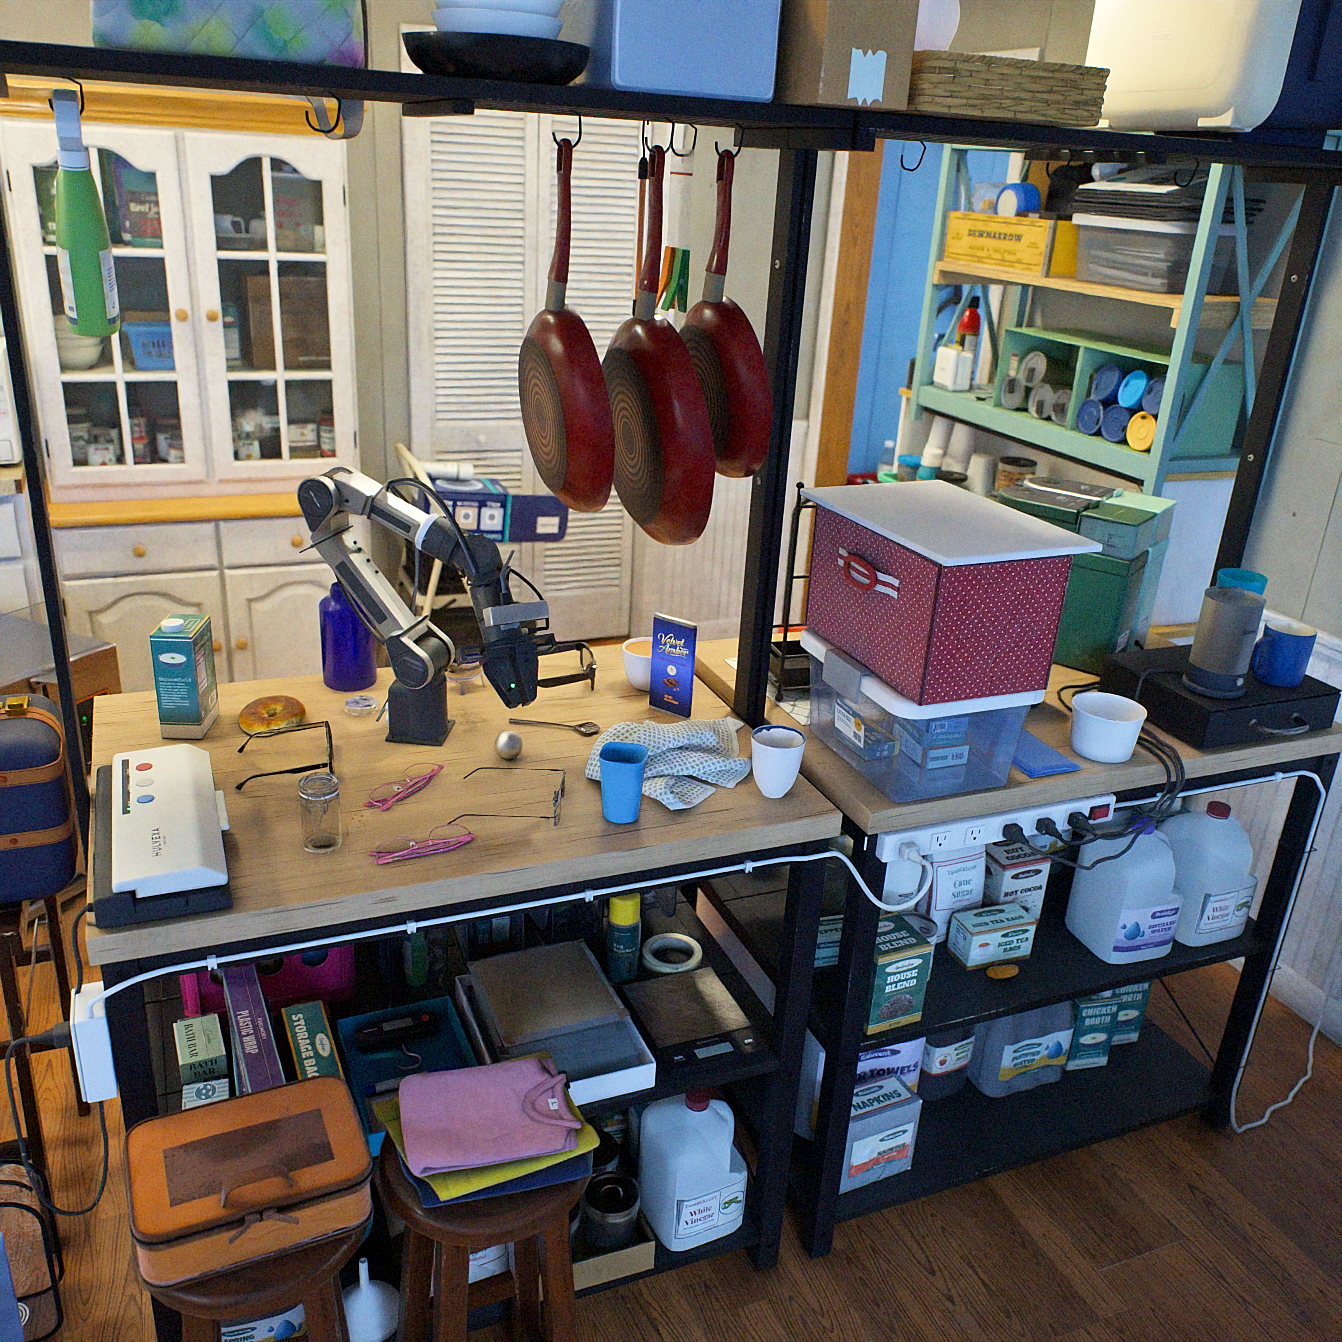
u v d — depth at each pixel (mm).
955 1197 2266
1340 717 2659
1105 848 2174
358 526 3688
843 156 4237
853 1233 2176
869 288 4597
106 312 1520
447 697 2040
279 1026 1914
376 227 3802
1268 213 2703
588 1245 2006
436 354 4140
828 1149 2016
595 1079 1783
